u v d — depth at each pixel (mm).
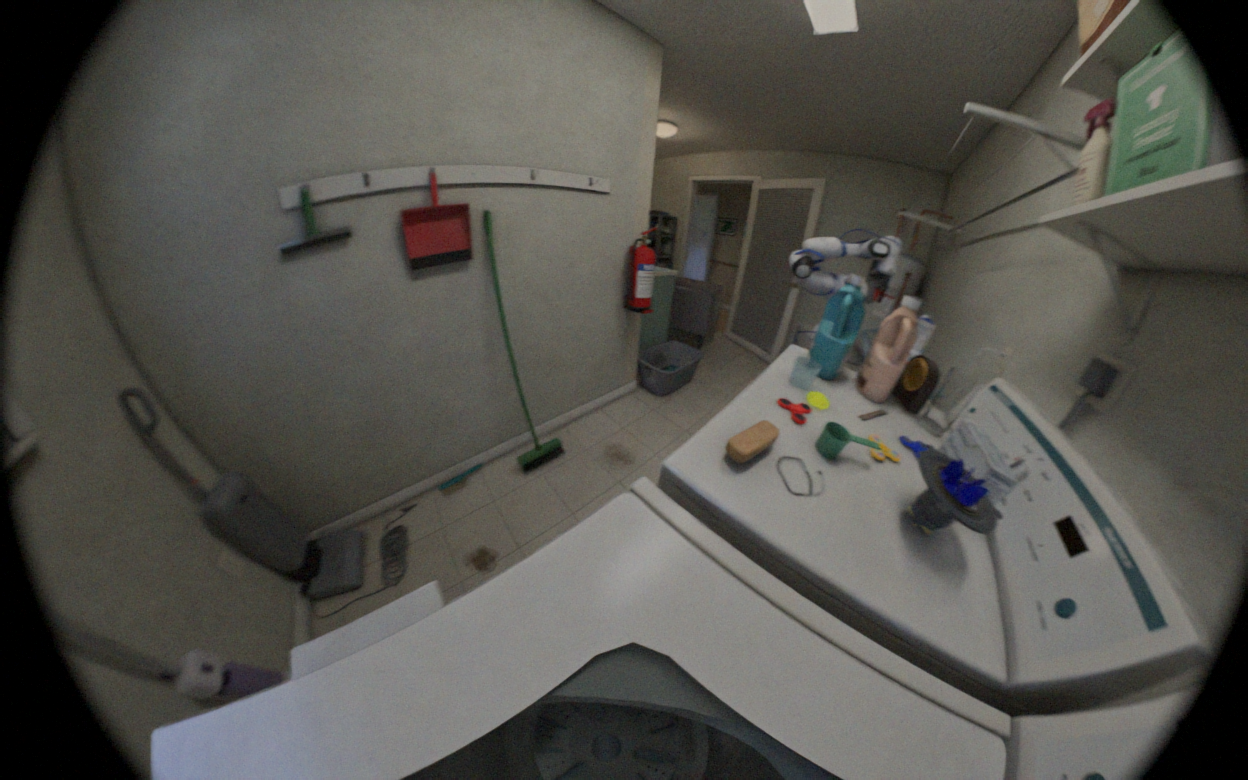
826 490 270
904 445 337
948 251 925
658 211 2978
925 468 193
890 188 1301
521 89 563
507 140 658
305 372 467
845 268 1921
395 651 81
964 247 712
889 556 176
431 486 1026
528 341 1179
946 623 90
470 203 702
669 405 1878
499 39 387
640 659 132
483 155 635
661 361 2244
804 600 156
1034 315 242
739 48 667
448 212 659
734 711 88
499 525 963
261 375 333
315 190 299
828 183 1688
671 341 2257
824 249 910
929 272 1243
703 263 6401
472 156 611
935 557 155
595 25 516
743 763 129
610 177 1046
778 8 355
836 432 334
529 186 822
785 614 145
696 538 221
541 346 1248
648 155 1111
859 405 451
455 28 280
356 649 67
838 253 895
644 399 1921
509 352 1012
